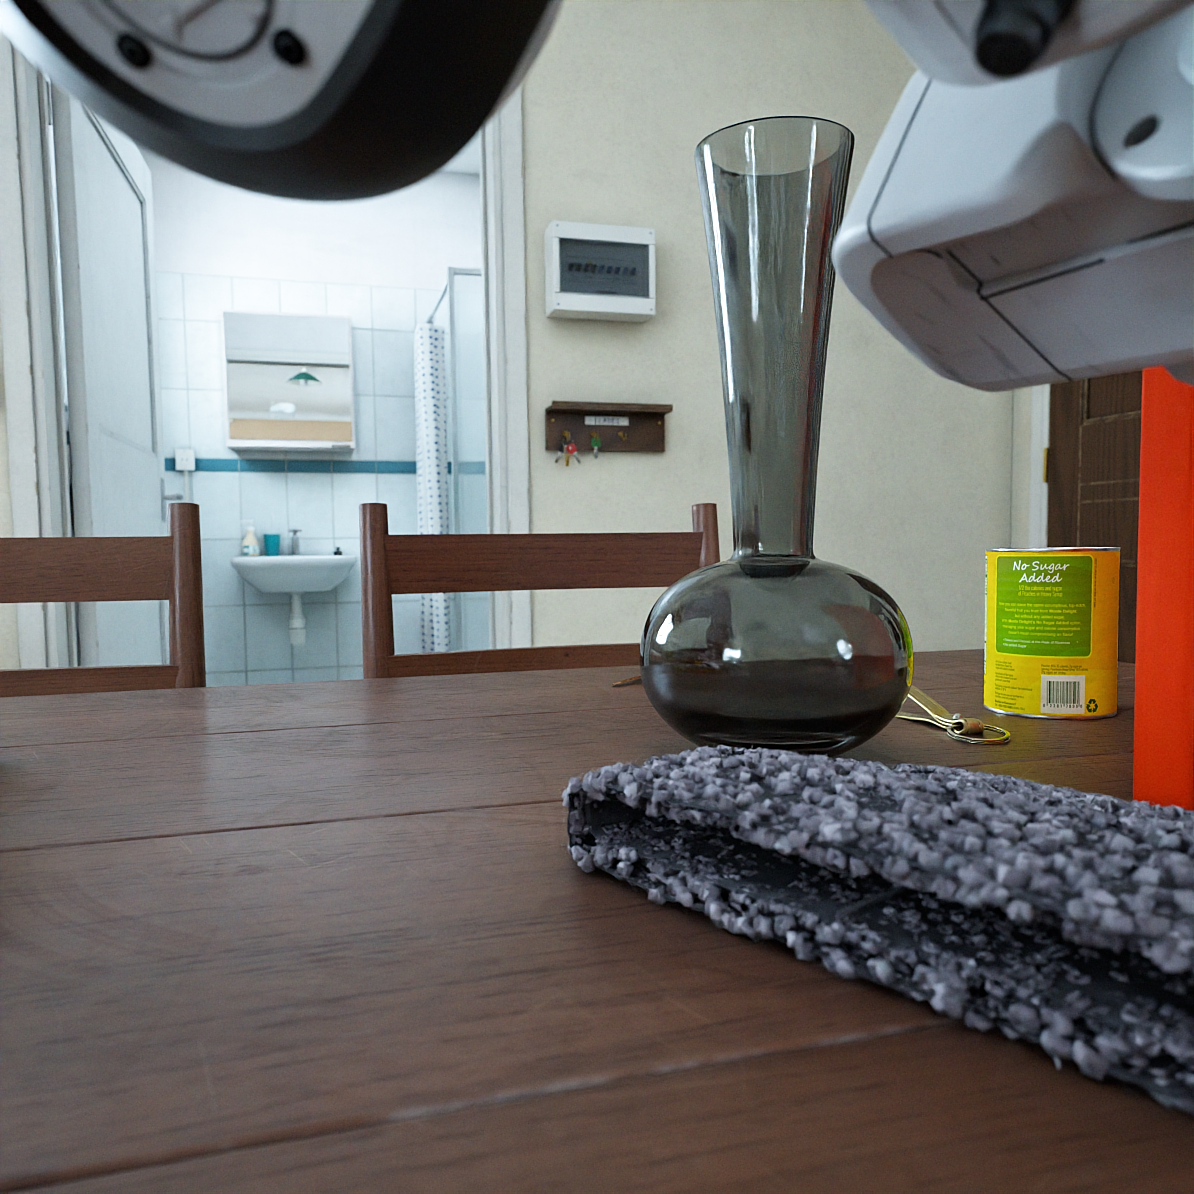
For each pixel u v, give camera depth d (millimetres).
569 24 2321
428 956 259
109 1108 192
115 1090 198
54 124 2187
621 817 339
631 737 546
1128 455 2334
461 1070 203
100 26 133
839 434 2582
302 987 242
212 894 308
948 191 193
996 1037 214
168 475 4340
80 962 259
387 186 161
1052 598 583
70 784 455
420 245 4588
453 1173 170
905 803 269
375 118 138
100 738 565
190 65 136
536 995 236
